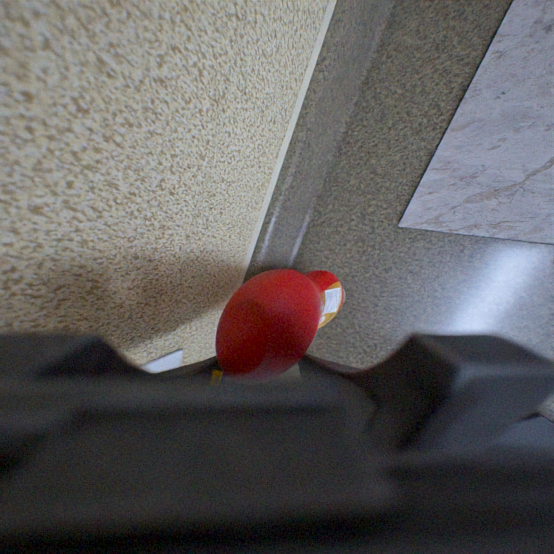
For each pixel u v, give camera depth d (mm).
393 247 208
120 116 83
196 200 130
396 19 196
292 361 91
